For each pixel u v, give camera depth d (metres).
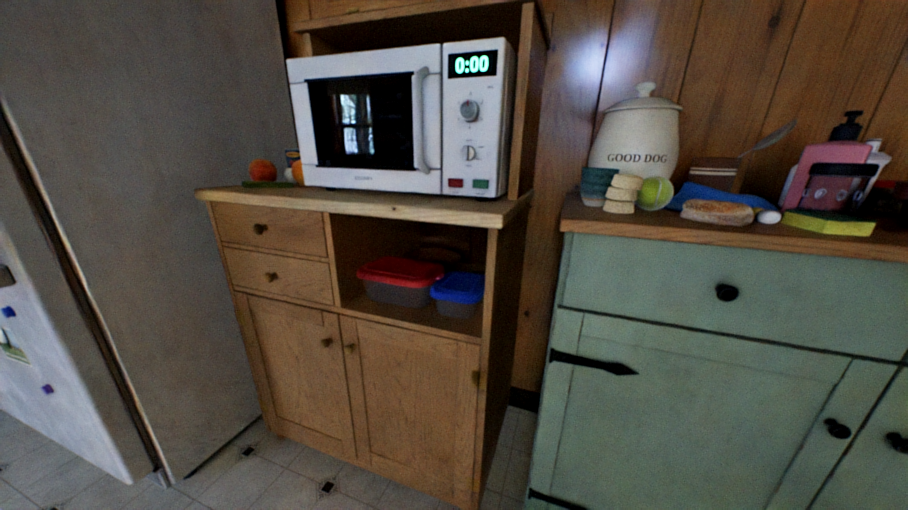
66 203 0.630
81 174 0.644
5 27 0.537
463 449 0.764
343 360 0.812
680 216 0.556
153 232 0.770
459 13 0.604
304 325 0.824
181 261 0.836
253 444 1.070
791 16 0.657
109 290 0.709
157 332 0.807
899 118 0.651
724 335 0.509
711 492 0.612
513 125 0.632
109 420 0.741
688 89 0.752
